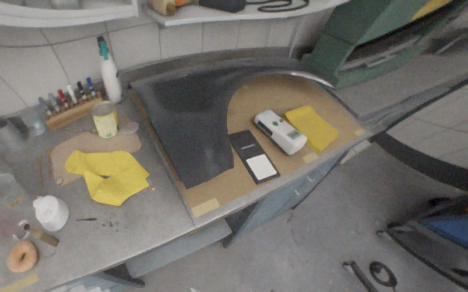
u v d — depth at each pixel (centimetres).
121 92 71.3
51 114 63.9
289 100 79.2
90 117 70.5
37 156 61.7
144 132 66.6
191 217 53.3
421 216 128.9
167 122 53.0
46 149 63.2
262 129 67.0
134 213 53.2
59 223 48.6
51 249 46.9
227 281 128.2
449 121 158.5
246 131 67.4
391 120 180.4
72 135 66.2
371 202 158.7
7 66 53.9
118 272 78.4
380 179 172.7
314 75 70.7
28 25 40.6
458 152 161.1
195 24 69.8
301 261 134.0
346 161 179.6
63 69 61.4
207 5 54.0
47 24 41.4
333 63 82.1
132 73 74.8
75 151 59.7
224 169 46.9
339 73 86.3
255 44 89.7
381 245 138.4
